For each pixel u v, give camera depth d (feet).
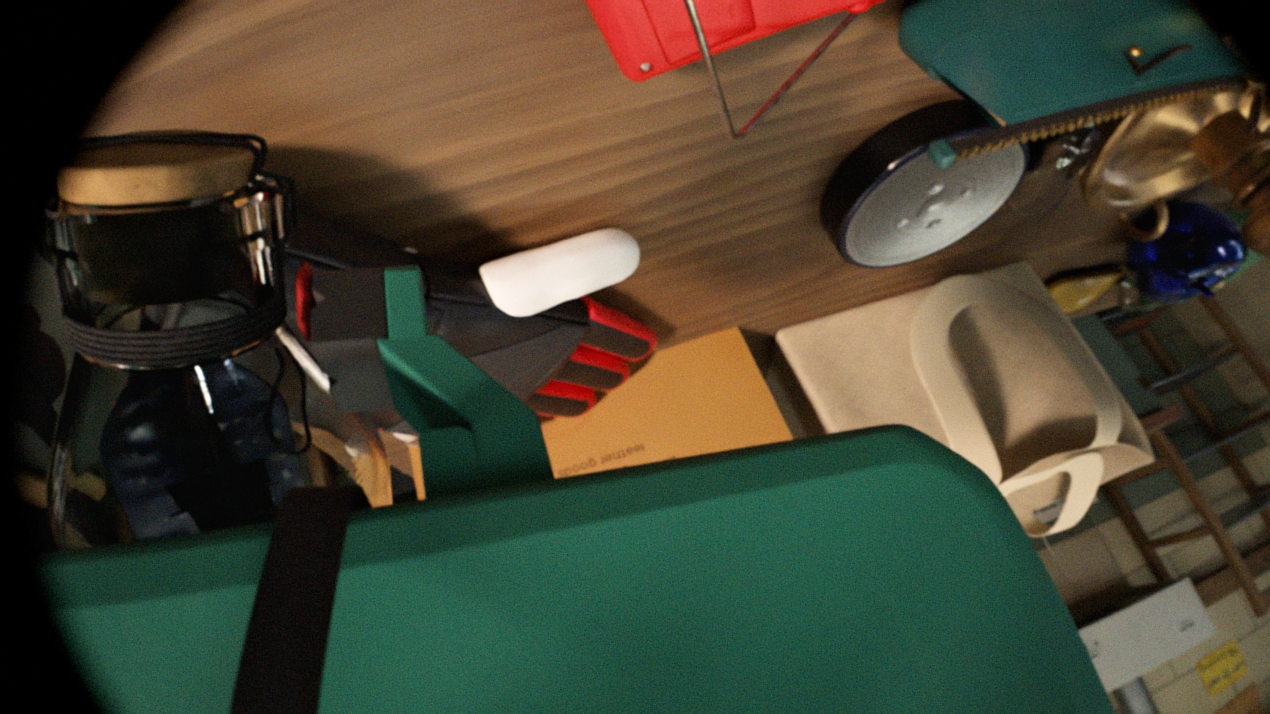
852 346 1.584
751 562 0.189
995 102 0.663
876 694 0.172
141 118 0.548
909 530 0.213
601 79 0.735
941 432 1.518
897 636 0.186
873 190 1.000
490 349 0.933
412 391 0.249
